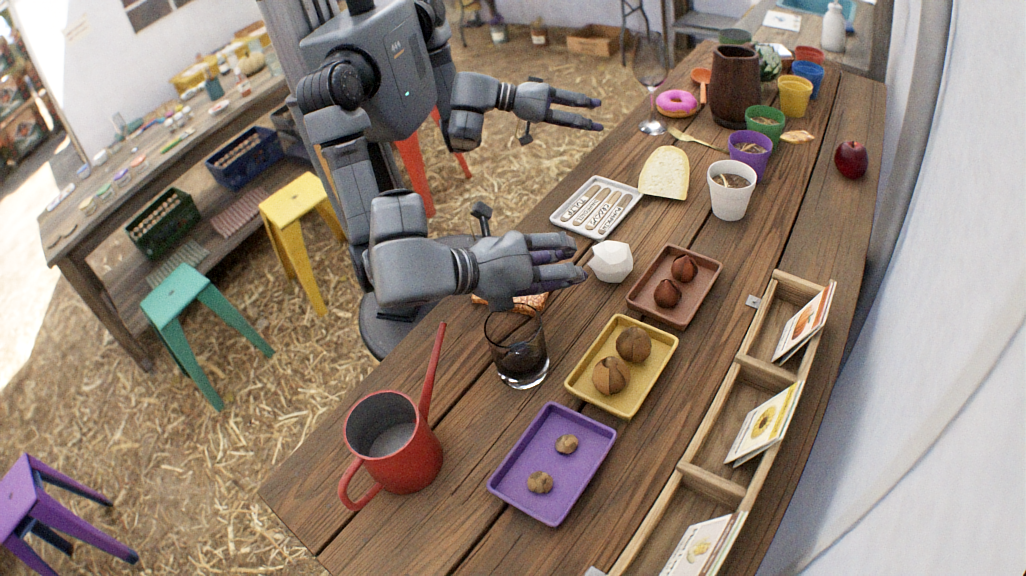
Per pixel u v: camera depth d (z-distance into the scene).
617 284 0.832
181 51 4.263
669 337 0.716
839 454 0.592
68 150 5.851
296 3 1.009
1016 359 0.154
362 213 1.000
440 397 0.747
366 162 0.990
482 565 0.560
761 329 0.696
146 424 1.875
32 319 2.738
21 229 4.182
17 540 1.014
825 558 0.379
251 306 2.276
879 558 0.239
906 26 1.138
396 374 0.791
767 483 0.550
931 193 0.495
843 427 0.653
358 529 0.617
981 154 0.293
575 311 0.811
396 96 1.107
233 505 1.552
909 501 0.237
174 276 1.811
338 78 0.914
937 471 0.212
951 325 0.286
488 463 0.658
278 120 2.914
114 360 2.215
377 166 1.402
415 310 1.667
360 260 1.001
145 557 1.418
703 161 1.020
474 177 2.630
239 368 2.011
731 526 0.428
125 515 1.554
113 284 2.354
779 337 0.679
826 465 0.659
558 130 2.810
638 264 0.853
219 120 2.022
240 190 2.694
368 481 0.668
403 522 0.616
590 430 0.658
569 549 0.555
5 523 1.010
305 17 1.046
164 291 1.756
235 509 1.539
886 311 0.644
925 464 0.238
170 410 1.910
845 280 0.732
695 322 0.748
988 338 0.195
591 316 0.797
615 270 0.802
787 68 1.271
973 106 0.329
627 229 0.918
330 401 1.811
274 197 2.042
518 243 0.675
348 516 0.634
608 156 1.091
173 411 1.903
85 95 3.611
